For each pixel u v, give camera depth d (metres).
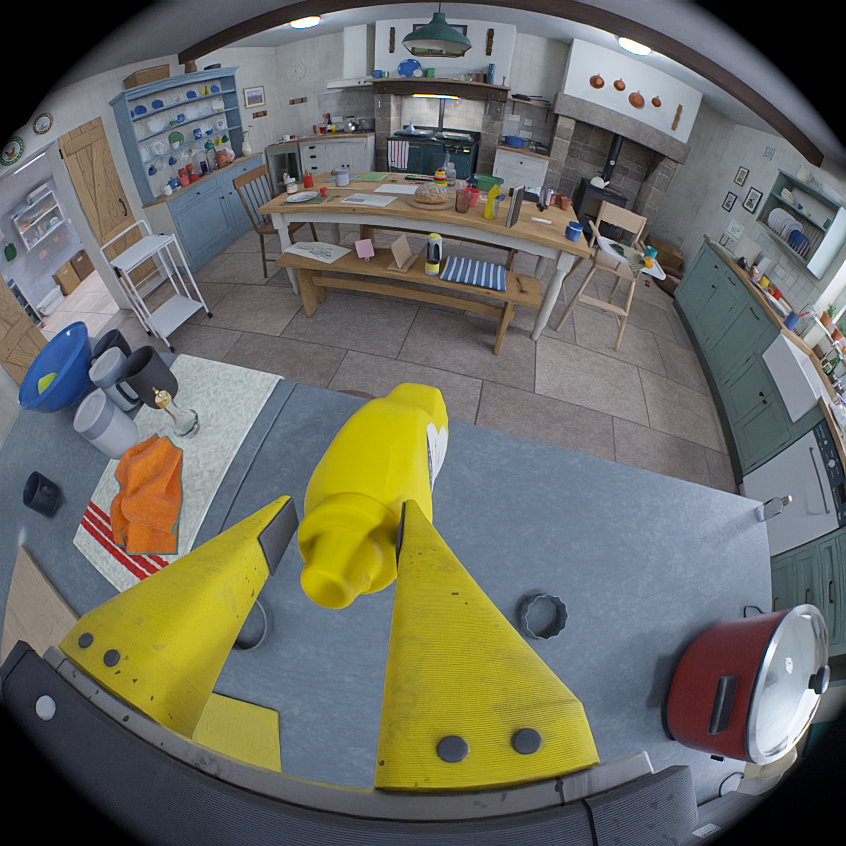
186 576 0.060
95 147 0.849
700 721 0.181
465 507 0.443
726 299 1.681
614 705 0.280
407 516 0.097
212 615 0.055
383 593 0.374
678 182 2.299
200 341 1.879
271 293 2.172
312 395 0.533
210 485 0.427
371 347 1.873
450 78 1.972
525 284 1.589
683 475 1.506
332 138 2.646
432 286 2.259
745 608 0.322
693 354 2.156
